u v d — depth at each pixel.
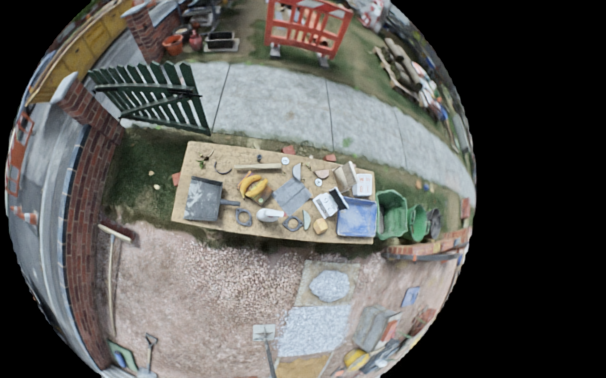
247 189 0.994
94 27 1.421
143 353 1.137
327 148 1.648
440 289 1.070
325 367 1.052
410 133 1.731
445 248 0.868
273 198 1.019
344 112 1.758
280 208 1.006
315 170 1.055
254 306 1.326
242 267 1.413
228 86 1.823
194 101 1.123
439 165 1.629
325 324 1.238
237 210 1.005
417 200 1.506
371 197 1.013
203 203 1.012
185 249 1.450
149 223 1.495
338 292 1.183
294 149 1.648
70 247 1.038
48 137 1.801
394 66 1.748
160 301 1.329
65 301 0.779
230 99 1.778
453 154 1.707
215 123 1.710
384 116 1.773
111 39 2.155
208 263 1.422
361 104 1.799
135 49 2.130
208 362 1.160
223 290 1.366
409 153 1.655
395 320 0.773
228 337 1.248
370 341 0.865
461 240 0.726
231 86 1.822
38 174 1.638
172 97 1.096
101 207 1.525
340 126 1.711
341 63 1.966
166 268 1.405
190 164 1.068
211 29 2.148
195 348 1.205
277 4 2.519
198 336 1.246
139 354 1.122
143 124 1.730
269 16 1.440
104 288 1.325
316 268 1.385
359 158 1.630
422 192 1.522
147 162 1.623
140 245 1.449
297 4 1.173
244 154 1.079
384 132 1.713
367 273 1.354
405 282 1.279
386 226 1.286
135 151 1.650
